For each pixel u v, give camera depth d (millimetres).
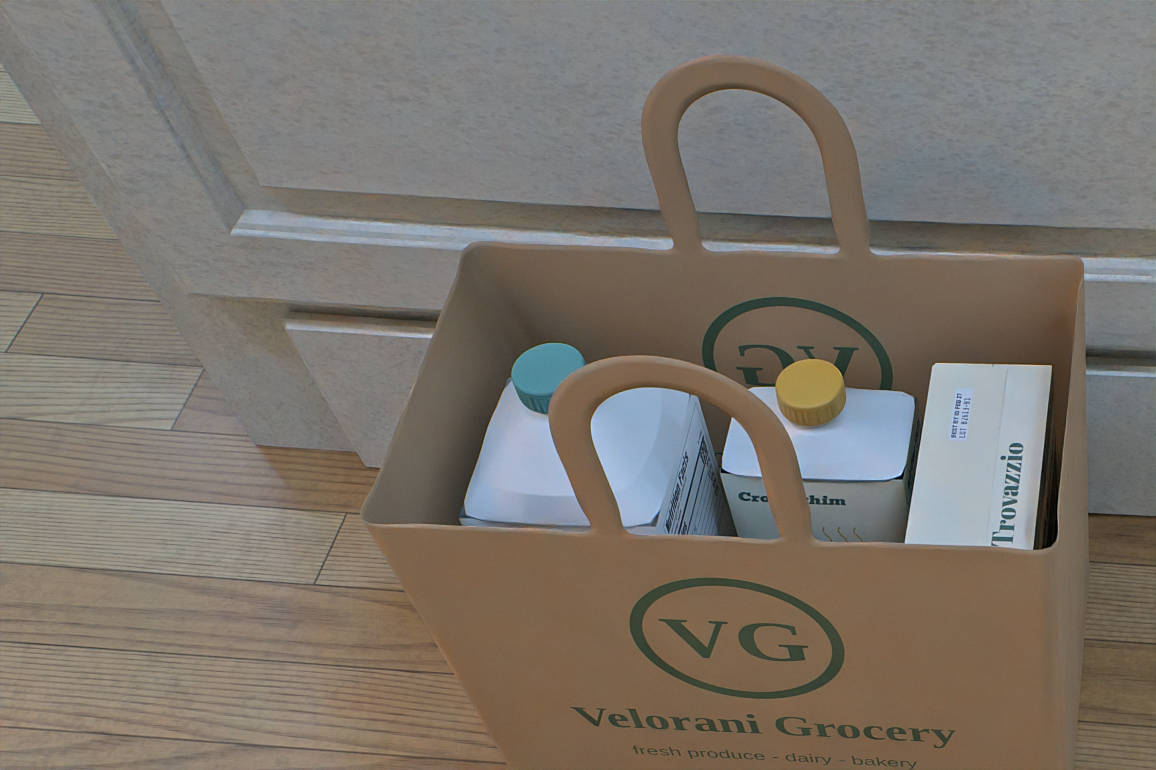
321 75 820
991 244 854
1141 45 739
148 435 1106
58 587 1037
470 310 828
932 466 780
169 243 928
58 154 1276
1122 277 847
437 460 798
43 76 873
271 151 864
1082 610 944
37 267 1206
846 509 838
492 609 770
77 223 1231
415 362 984
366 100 828
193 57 824
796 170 821
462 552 736
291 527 1053
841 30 754
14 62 869
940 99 776
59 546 1056
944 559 703
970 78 764
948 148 797
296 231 910
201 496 1073
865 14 746
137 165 885
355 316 974
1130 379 910
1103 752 913
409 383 1000
